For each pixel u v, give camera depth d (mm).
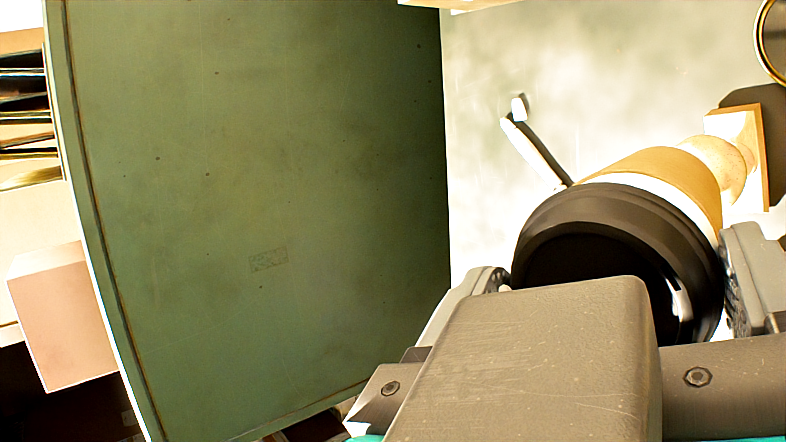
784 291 78
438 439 50
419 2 369
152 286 440
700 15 261
